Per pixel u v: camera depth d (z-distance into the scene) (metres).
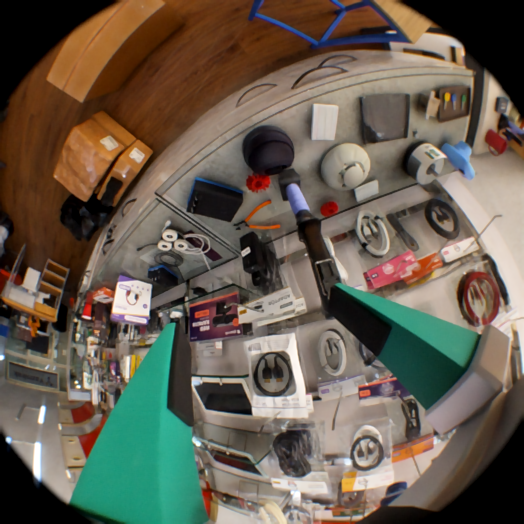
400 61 0.125
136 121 0.729
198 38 0.347
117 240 0.531
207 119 0.542
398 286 0.378
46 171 0.637
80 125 0.416
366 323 0.051
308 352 0.467
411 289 0.370
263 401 0.309
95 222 1.059
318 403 0.387
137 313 0.687
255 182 0.384
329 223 0.583
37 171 0.569
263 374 0.333
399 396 0.184
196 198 0.353
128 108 0.621
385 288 0.386
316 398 0.381
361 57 0.216
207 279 0.804
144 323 0.697
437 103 0.132
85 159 0.561
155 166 0.764
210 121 0.470
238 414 0.430
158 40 0.264
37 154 0.456
